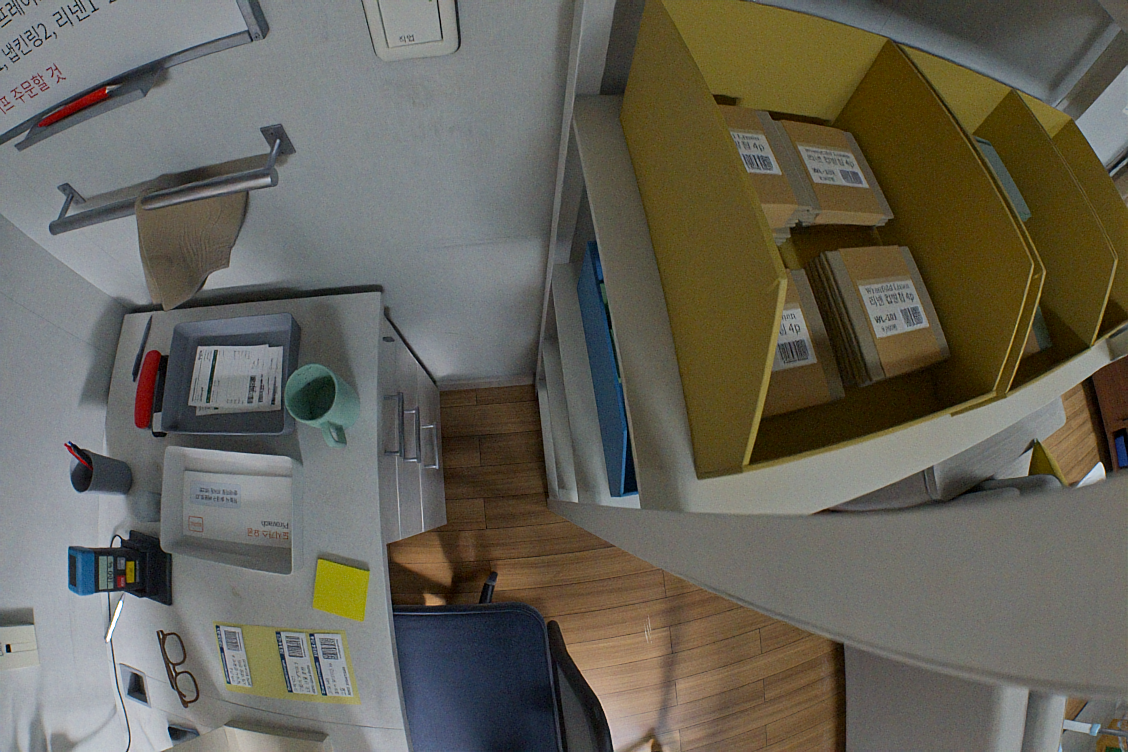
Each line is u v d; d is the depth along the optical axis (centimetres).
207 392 58.9
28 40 17.9
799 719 89.4
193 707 36.5
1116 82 28.2
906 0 28.8
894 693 65.3
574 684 39.5
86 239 45.8
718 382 22.0
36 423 39.4
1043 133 26.6
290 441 58.2
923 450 25.5
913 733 52.8
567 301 64.8
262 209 49.9
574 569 114.5
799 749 83.7
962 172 23.1
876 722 66.9
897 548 5.7
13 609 22.9
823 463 25.2
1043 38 27.4
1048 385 27.9
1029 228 30.8
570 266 67.3
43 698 19.3
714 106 20.1
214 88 32.4
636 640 105.1
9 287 36.5
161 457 54.3
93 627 37.1
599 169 34.5
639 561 115.9
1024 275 18.6
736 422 20.0
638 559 116.2
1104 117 35.9
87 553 32.8
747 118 30.8
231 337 64.1
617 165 34.8
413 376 97.1
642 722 92.7
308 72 34.0
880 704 68.5
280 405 59.9
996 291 21.1
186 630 42.6
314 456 57.6
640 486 24.6
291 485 54.9
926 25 30.9
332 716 40.6
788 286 28.4
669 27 23.3
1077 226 24.3
